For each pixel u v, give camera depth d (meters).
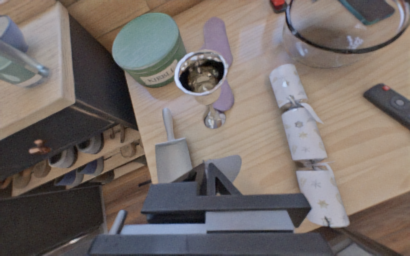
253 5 0.424
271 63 0.354
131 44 0.350
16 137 0.294
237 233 0.059
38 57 0.287
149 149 0.348
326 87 0.311
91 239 0.893
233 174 0.192
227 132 0.323
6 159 0.343
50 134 0.326
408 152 0.250
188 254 0.055
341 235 0.592
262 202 0.068
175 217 0.076
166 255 0.057
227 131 0.324
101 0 0.377
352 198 0.246
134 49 0.343
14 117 0.247
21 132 0.287
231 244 0.056
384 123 0.270
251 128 0.316
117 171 0.961
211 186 0.105
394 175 0.245
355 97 0.294
